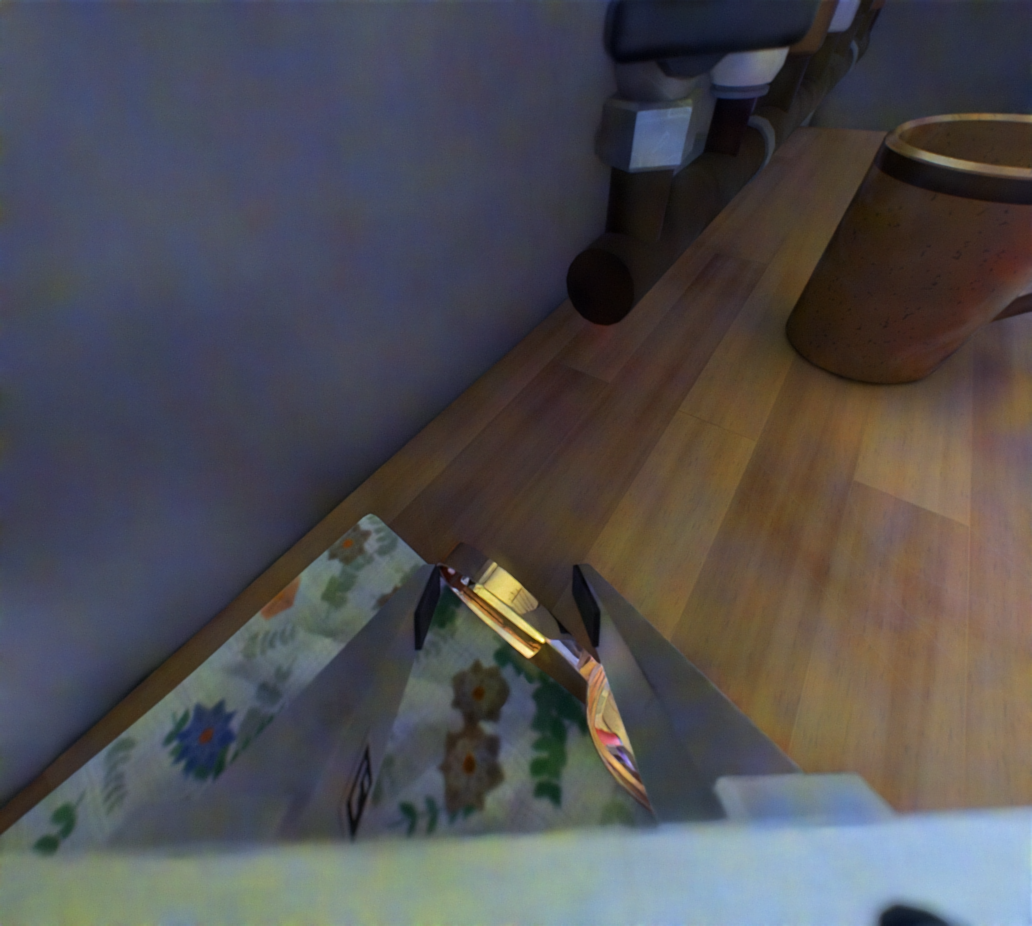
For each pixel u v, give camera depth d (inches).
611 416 7.98
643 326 9.87
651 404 8.12
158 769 4.75
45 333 3.36
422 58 4.94
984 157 6.91
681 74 3.00
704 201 5.63
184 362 4.27
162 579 5.12
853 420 7.47
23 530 3.79
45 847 4.37
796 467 6.89
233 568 5.93
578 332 9.90
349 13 4.12
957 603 5.33
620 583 5.82
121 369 3.87
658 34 2.65
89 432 3.88
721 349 9.08
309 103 4.18
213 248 4.05
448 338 7.68
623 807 4.25
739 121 5.97
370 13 4.27
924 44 29.12
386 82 4.71
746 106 5.84
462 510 6.81
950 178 5.50
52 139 2.96
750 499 6.55
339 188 4.80
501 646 5.36
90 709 5.09
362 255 5.44
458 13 5.06
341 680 2.76
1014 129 6.53
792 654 5.08
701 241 12.56
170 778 4.69
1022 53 27.06
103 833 4.41
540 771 4.49
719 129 6.12
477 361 8.84
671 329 9.70
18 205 2.96
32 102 2.82
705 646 5.21
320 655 5.45
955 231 5.75
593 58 7.59
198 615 5.79
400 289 6.22
